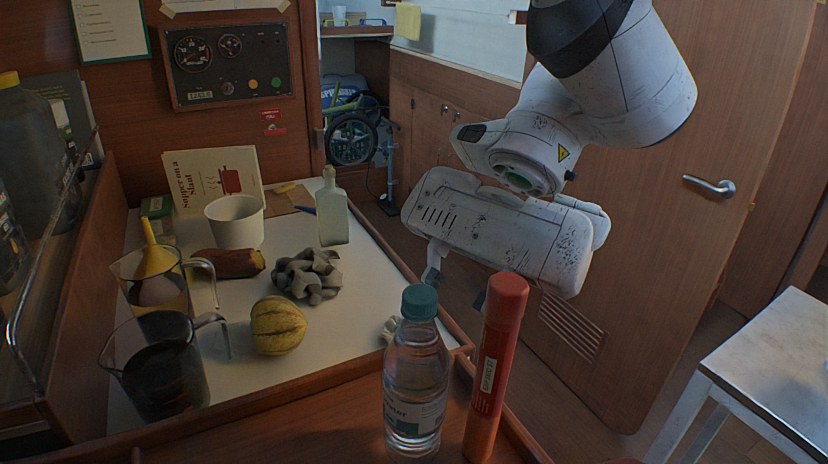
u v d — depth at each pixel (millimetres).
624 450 1462
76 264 603
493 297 342
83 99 912
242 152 1028
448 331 757
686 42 1011
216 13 1025
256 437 469
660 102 342
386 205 3030
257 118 1195
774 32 821
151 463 430
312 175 1352
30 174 656
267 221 1077
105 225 821
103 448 415
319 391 527
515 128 417
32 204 676
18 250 604
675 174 1124
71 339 512
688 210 1111
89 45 909
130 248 949
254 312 662
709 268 1087
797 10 763
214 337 723
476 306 396
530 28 341
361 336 739
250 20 1035
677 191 1129
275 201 1166
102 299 693
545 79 426
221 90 1080
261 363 679
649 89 334
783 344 623
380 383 543
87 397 514
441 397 397
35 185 667
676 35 1030
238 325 751
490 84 1859
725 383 566
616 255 1364
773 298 1830
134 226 1035
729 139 973
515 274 355
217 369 663
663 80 332
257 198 989
